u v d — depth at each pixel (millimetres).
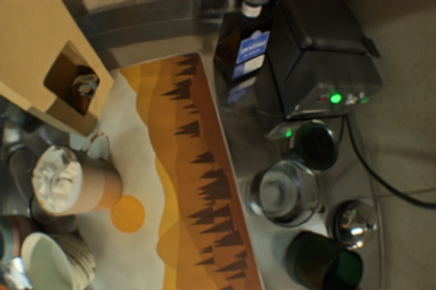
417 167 213
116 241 263
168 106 331
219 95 344
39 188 163
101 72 294
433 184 178
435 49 149
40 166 166
